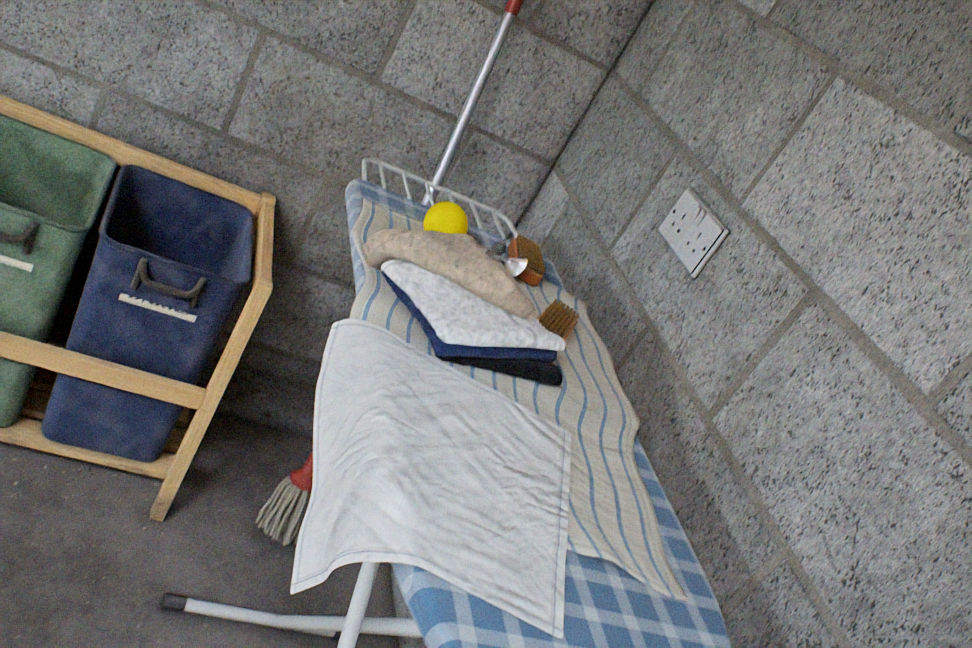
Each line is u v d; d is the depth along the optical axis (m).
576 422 1.017
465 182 1.795
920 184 0.953
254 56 1.575
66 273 1.401
